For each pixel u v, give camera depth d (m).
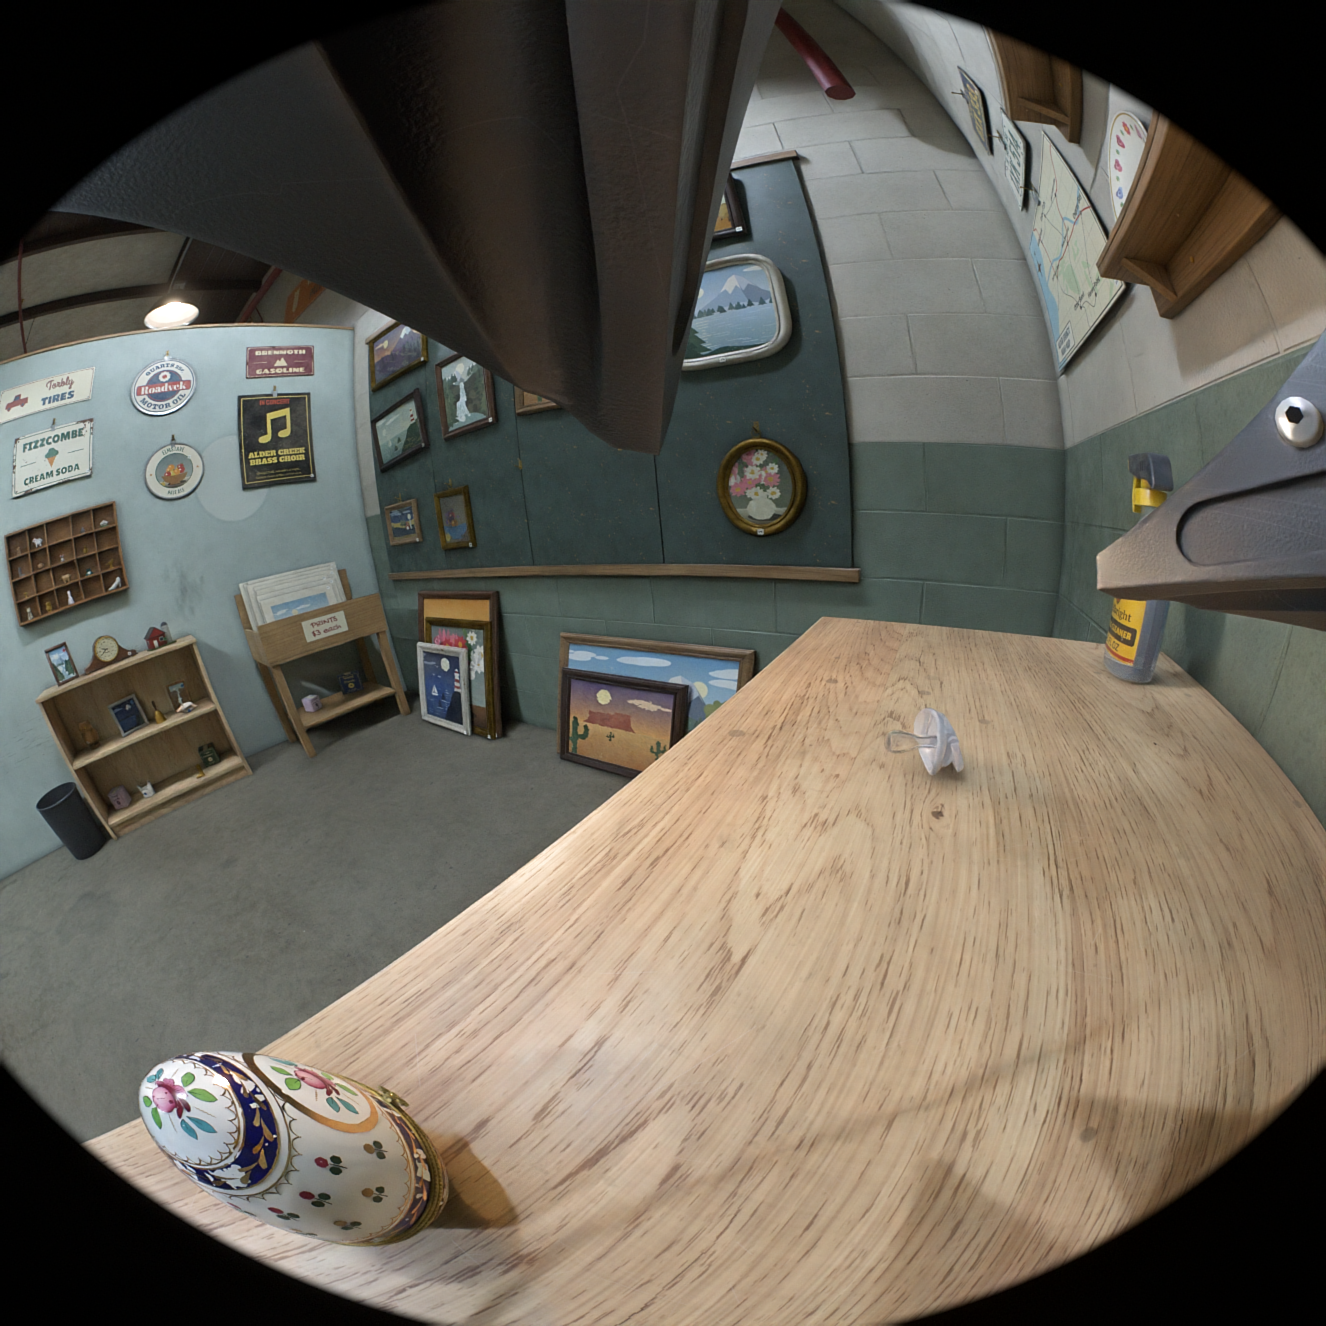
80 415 0.756
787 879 0.185
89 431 0.837
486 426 1.598
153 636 1.309
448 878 1.170
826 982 0.129
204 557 1.570
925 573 1.102
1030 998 0.098
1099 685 0.331
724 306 1.004
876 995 0.120
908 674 0.401
